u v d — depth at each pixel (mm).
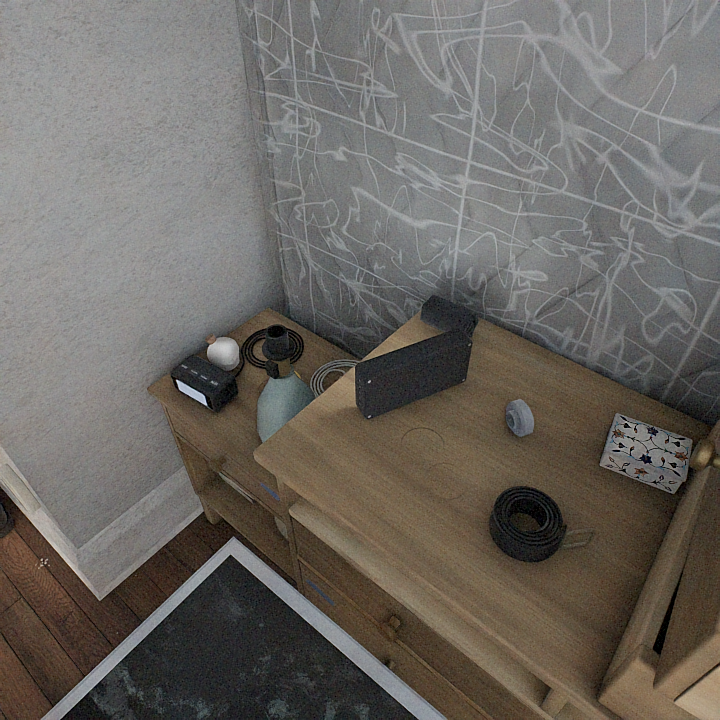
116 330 1202
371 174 1055
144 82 1009
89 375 1200
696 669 421
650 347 871
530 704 718
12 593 1531
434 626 784
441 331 987
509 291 991
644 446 761
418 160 965
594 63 710
